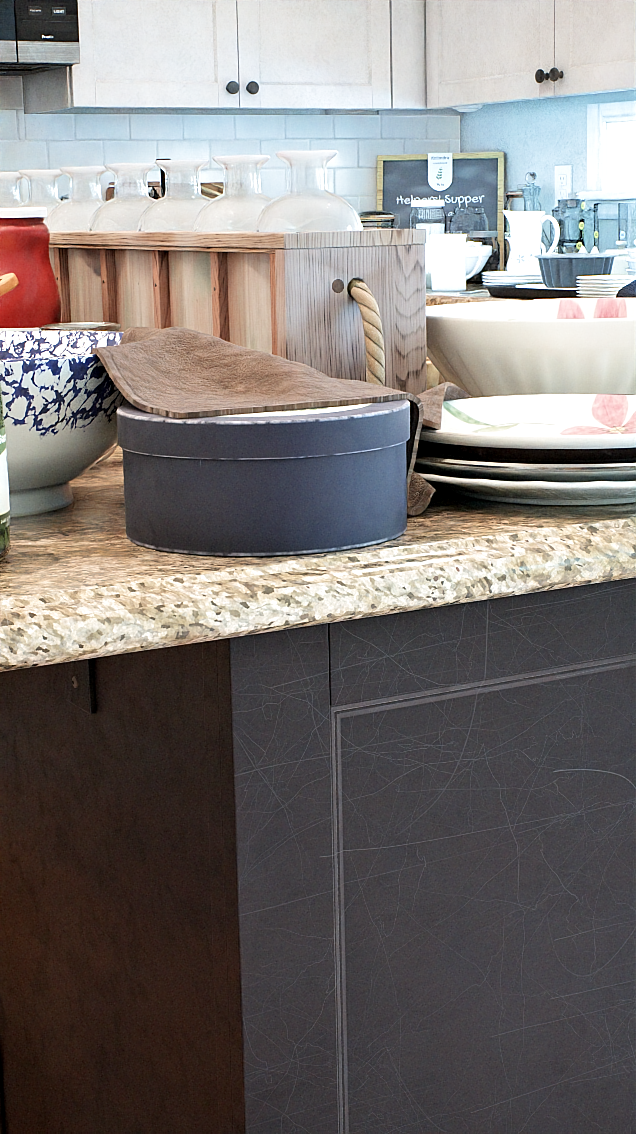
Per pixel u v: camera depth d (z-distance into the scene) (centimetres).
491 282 445.1
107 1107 145.7
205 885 124.2
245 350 130.4
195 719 122.5
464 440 131.7
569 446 128.9
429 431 133.9
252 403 121.8
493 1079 132.7
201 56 455.5
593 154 478.6
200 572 113.0
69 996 150.4
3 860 161.2
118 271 189.0
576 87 432.5
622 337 156.8
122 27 444.2
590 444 128.6
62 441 130.8
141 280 183.3
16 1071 165.0
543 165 499.9
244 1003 120.1
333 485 117.7
